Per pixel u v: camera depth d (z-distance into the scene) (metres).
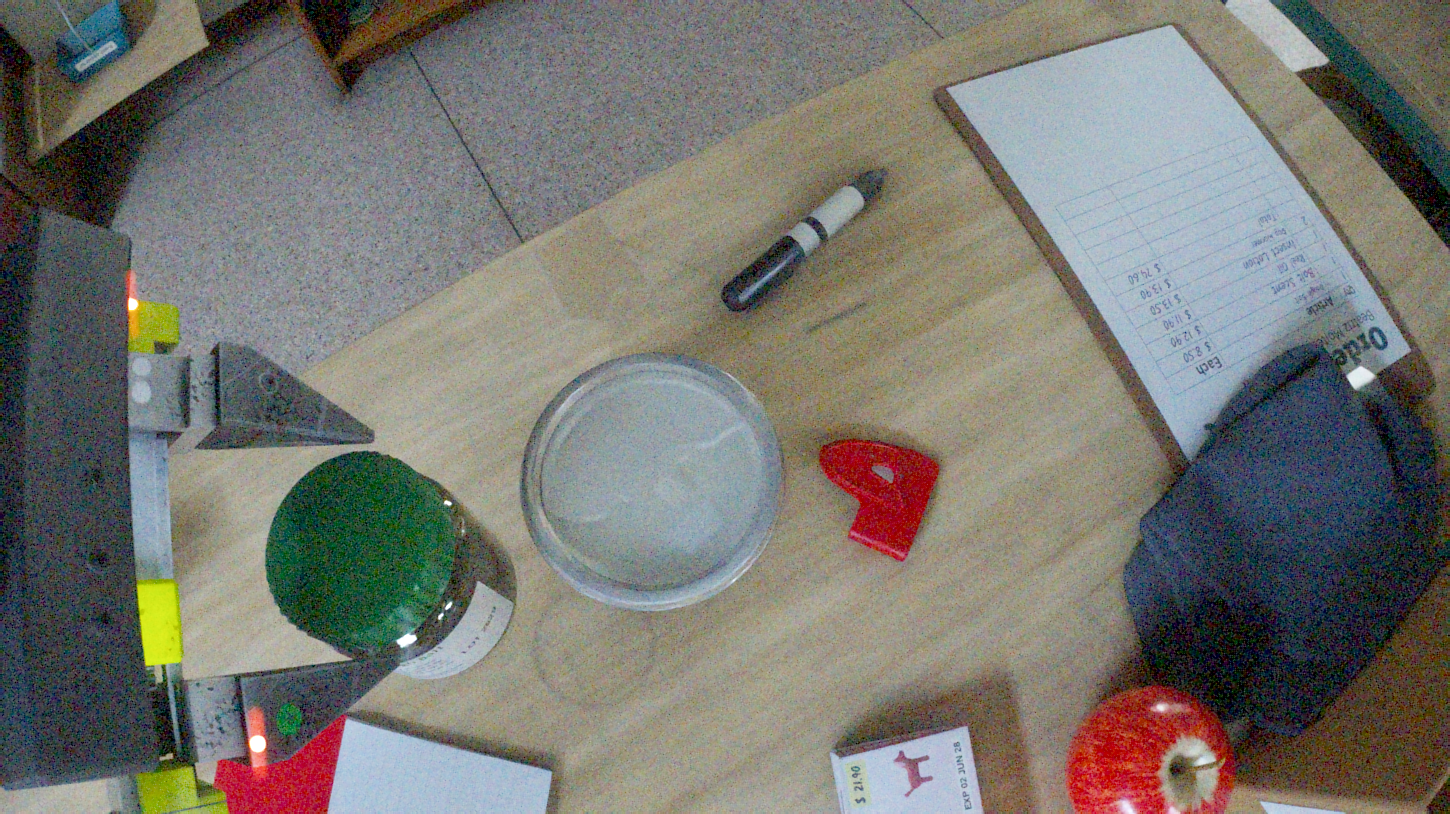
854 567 0.385
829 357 0.421
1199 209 0.444
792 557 0.387
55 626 0.121
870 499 0.386
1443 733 0.220
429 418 0.415
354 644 0.241
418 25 1.602
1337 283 0.426
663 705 0.366
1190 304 0.423
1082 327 0.423
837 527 0.391
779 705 0.364
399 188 1.499
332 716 0.221
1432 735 0.225
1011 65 0.483
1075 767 0.313
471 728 0.363
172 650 0.184
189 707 0.189
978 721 0.359
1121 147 0.459
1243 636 0.357
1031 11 0.505
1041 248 0.437
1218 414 0.400
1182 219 0.442
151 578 0.195
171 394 0.208
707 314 0.431
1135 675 0.362
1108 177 0.452
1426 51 0.531
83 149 1.597
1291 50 1.602
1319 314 0.419
